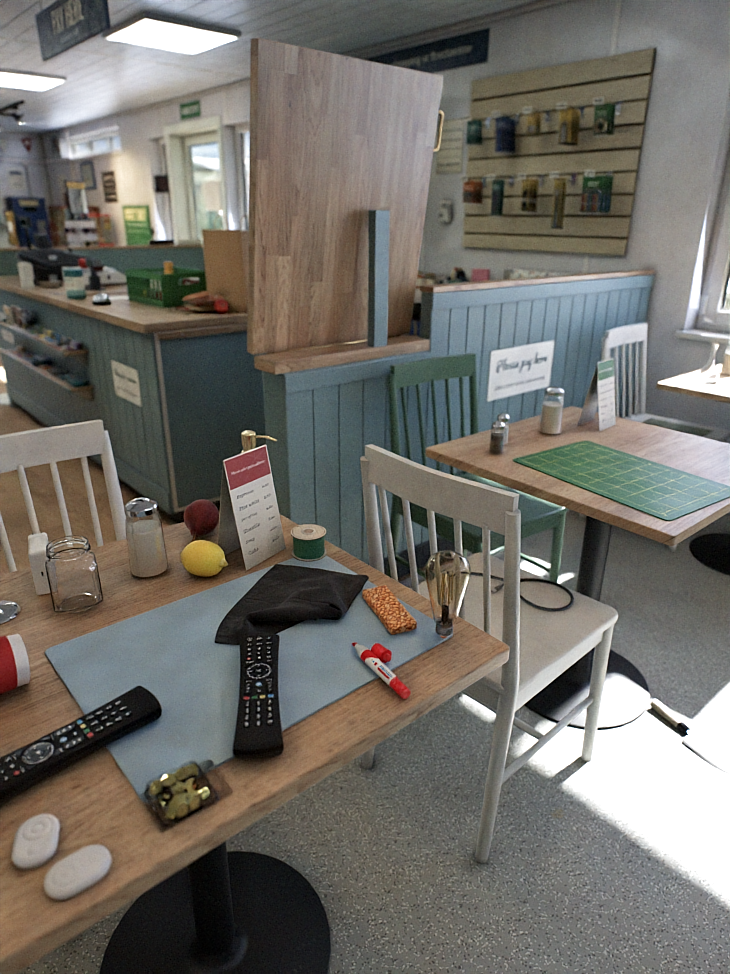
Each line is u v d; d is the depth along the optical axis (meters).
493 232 3.848
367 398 2.224
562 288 2.755
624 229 3.261
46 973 1.235
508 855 1.475
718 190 2.999
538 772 1.698
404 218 2.188
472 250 4.018
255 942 1.272
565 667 1.476
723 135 2.883
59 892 0.594
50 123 8.008
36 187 9.208
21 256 3.875
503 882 1.415
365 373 2.177
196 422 2.877
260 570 1.154
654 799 1.623
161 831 0.666
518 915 1.348
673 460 1.722
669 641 2.235
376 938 1.302
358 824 1.546
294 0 3.362
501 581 1.697
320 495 2.213
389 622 0.985
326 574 1.136
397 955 1.272
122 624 0.997
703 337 3.093
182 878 1.403
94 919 0.600
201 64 4.807
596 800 1.618
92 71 5.088
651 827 1.548
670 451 1.789
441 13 3.544
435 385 2.426
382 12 3.540
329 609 1.003
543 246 3.623
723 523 3.117
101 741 0.755
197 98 5.911
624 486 1.543
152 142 6.834
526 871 1.439
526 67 3.467
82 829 0.667
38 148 9.086
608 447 1.807
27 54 4.572
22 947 0.560
